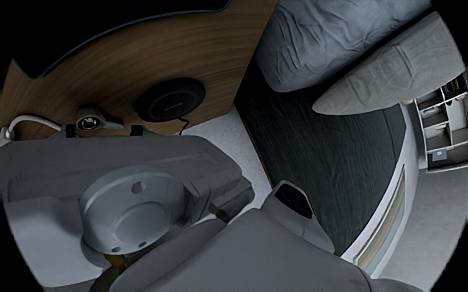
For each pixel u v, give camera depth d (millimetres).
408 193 683
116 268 153
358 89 152
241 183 122
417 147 1076
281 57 183
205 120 312
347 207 303
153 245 257
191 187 70
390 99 120
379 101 134
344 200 303
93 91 74
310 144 301
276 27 155
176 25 70
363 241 405
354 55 148
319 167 298
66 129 53
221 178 92
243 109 310
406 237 508
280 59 187
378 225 437
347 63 180
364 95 148
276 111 300
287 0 107
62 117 61
